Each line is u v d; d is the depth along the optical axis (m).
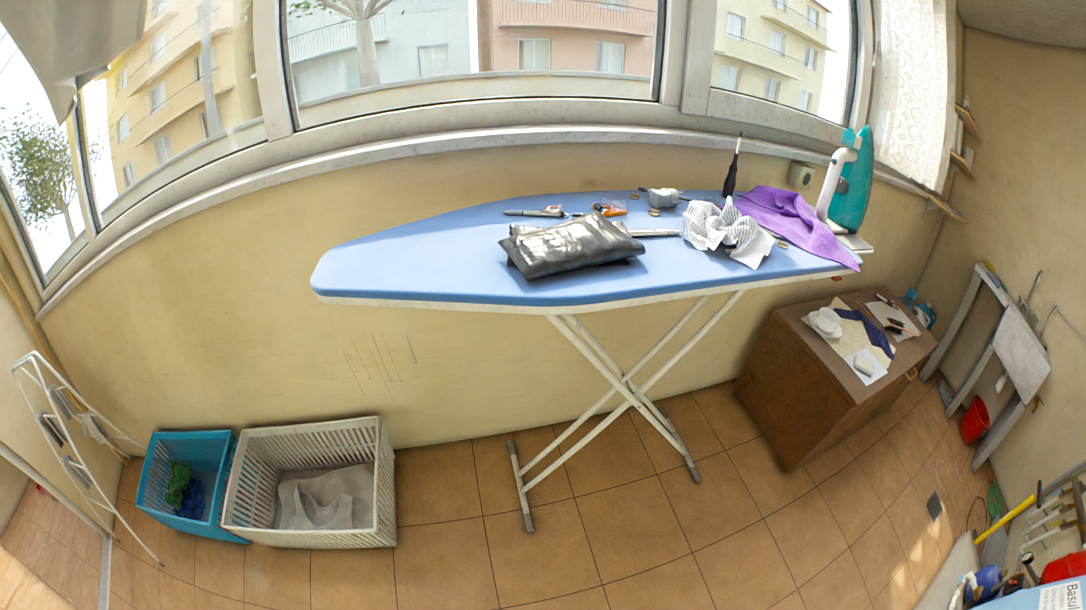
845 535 0.815
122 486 0.720
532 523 0.978
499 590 0.831
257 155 0.535
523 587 0.840
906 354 0.868
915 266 1.375
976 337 0.973
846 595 0.632
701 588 0.800
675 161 0.722
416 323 0.851
